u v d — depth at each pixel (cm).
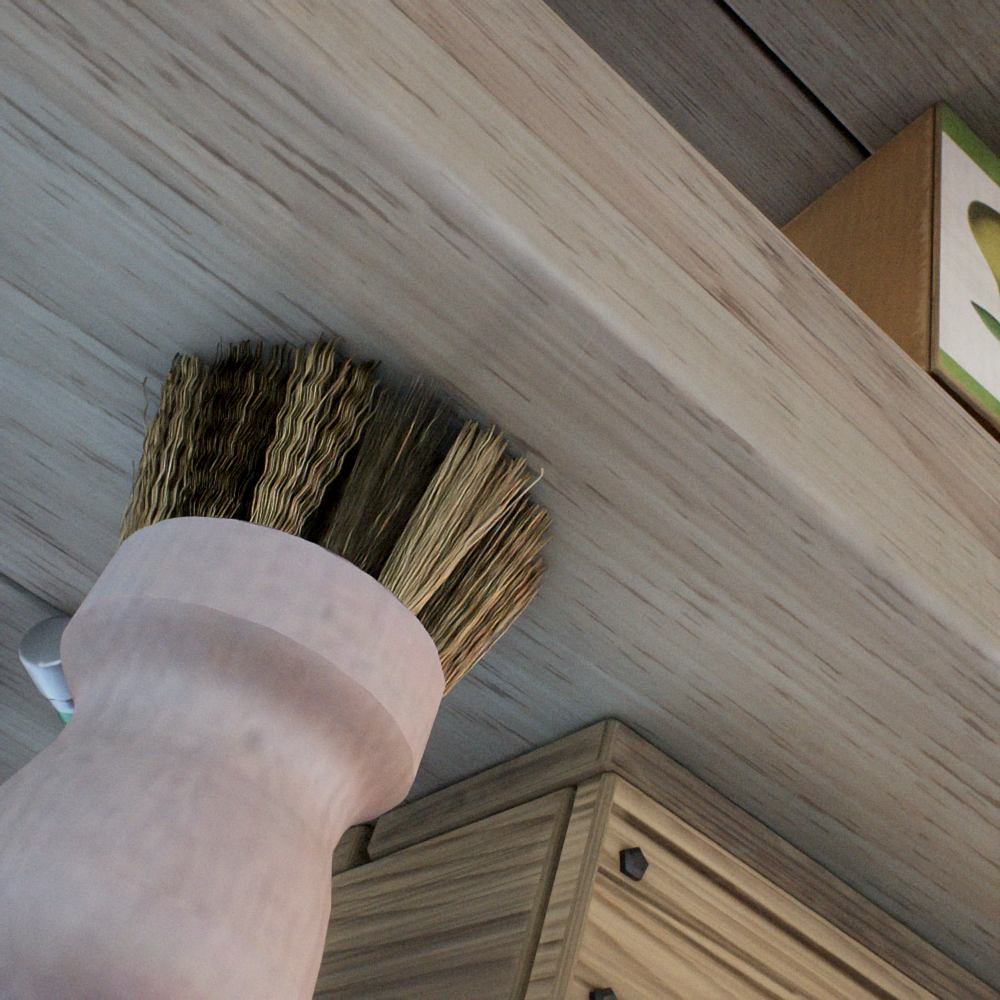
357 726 13.7
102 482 19.3
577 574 17.7
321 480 14.8
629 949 17.6
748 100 60.9
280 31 12.5
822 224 61.0
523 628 19.1
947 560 16.8
